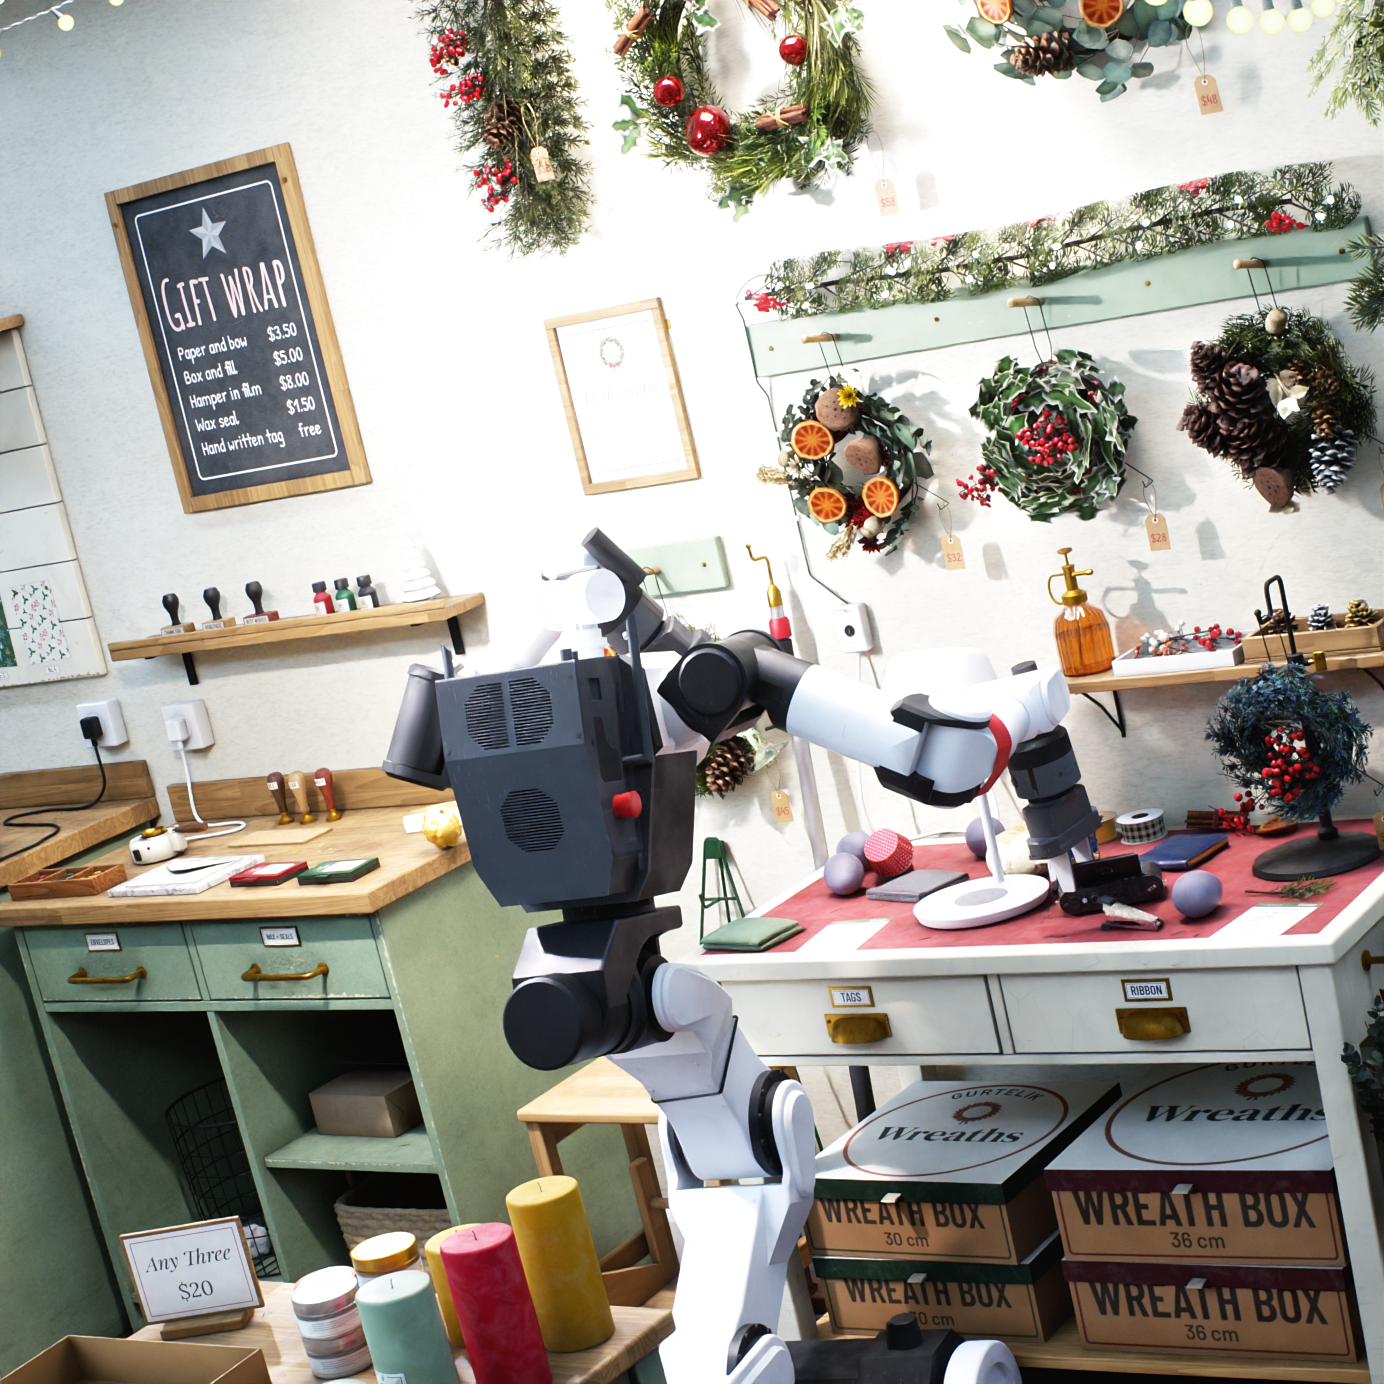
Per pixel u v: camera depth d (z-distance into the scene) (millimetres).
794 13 4073
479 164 4418
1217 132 3797
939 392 4152
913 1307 4033
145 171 4894
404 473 4759
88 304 5060
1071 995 3687
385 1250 2744
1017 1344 3945
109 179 4947
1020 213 3996
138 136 4881
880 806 4417
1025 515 4131
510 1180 4616
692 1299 3750
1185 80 3801
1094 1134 3898
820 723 3461
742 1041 3810
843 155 4005
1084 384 3958
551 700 3444
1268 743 3704
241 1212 5285
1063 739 3691
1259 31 3722
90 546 5231
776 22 4125
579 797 3452
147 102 4847
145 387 5038
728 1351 3660
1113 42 3790
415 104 4530
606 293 4429
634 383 4442
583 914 3583
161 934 4712
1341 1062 3487
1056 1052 3735
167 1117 5008
